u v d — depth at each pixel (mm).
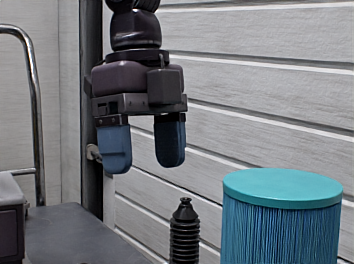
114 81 557
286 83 940
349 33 822
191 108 1188
